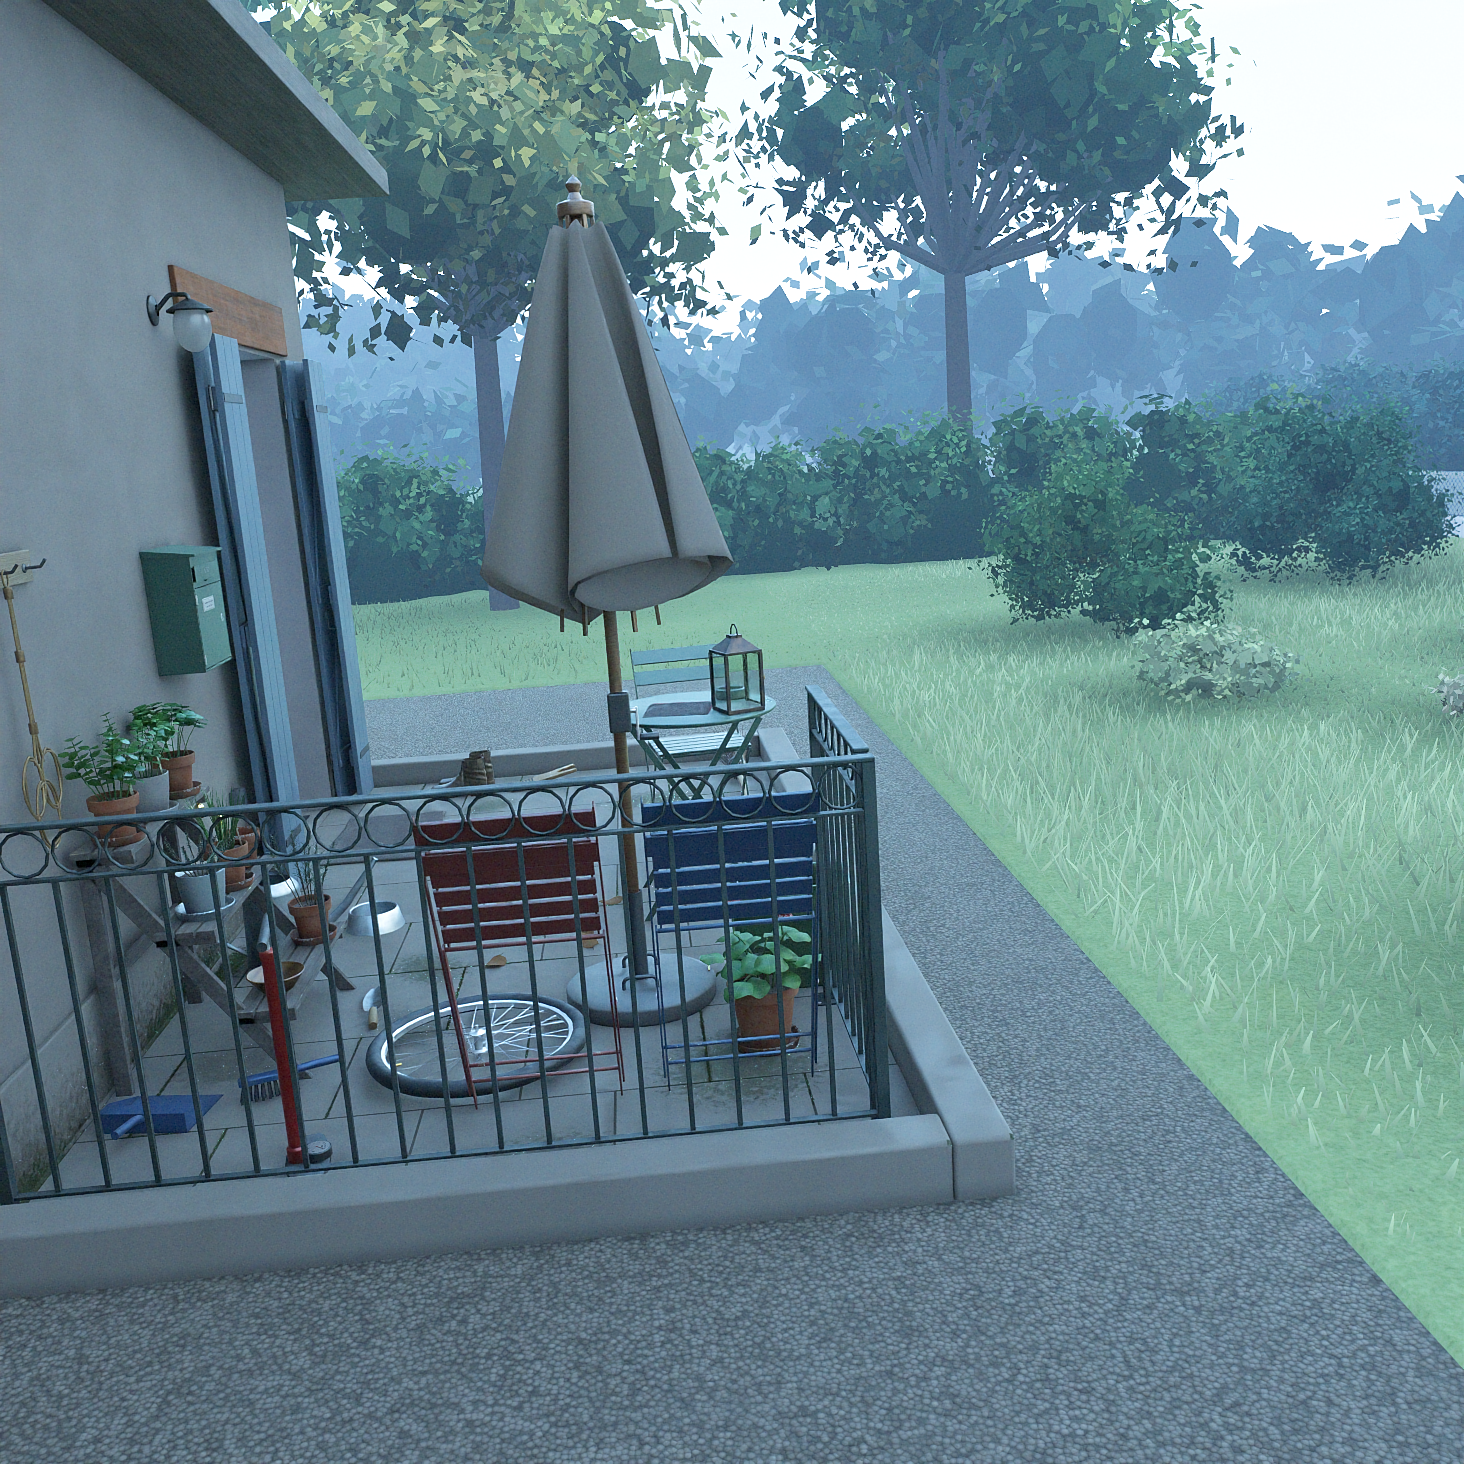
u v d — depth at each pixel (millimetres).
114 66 4501
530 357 3700
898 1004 3741
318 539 6562
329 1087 3745
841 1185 3010
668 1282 2815
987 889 5043
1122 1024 3859
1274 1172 3068
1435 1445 2243
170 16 4153
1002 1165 3030
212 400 4900
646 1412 2442
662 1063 3755
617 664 3986
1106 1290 2695
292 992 3849
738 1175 2986
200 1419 2502
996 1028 3887
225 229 5665
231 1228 2921
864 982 3245
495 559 3726
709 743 5473
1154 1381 2434
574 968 4482
